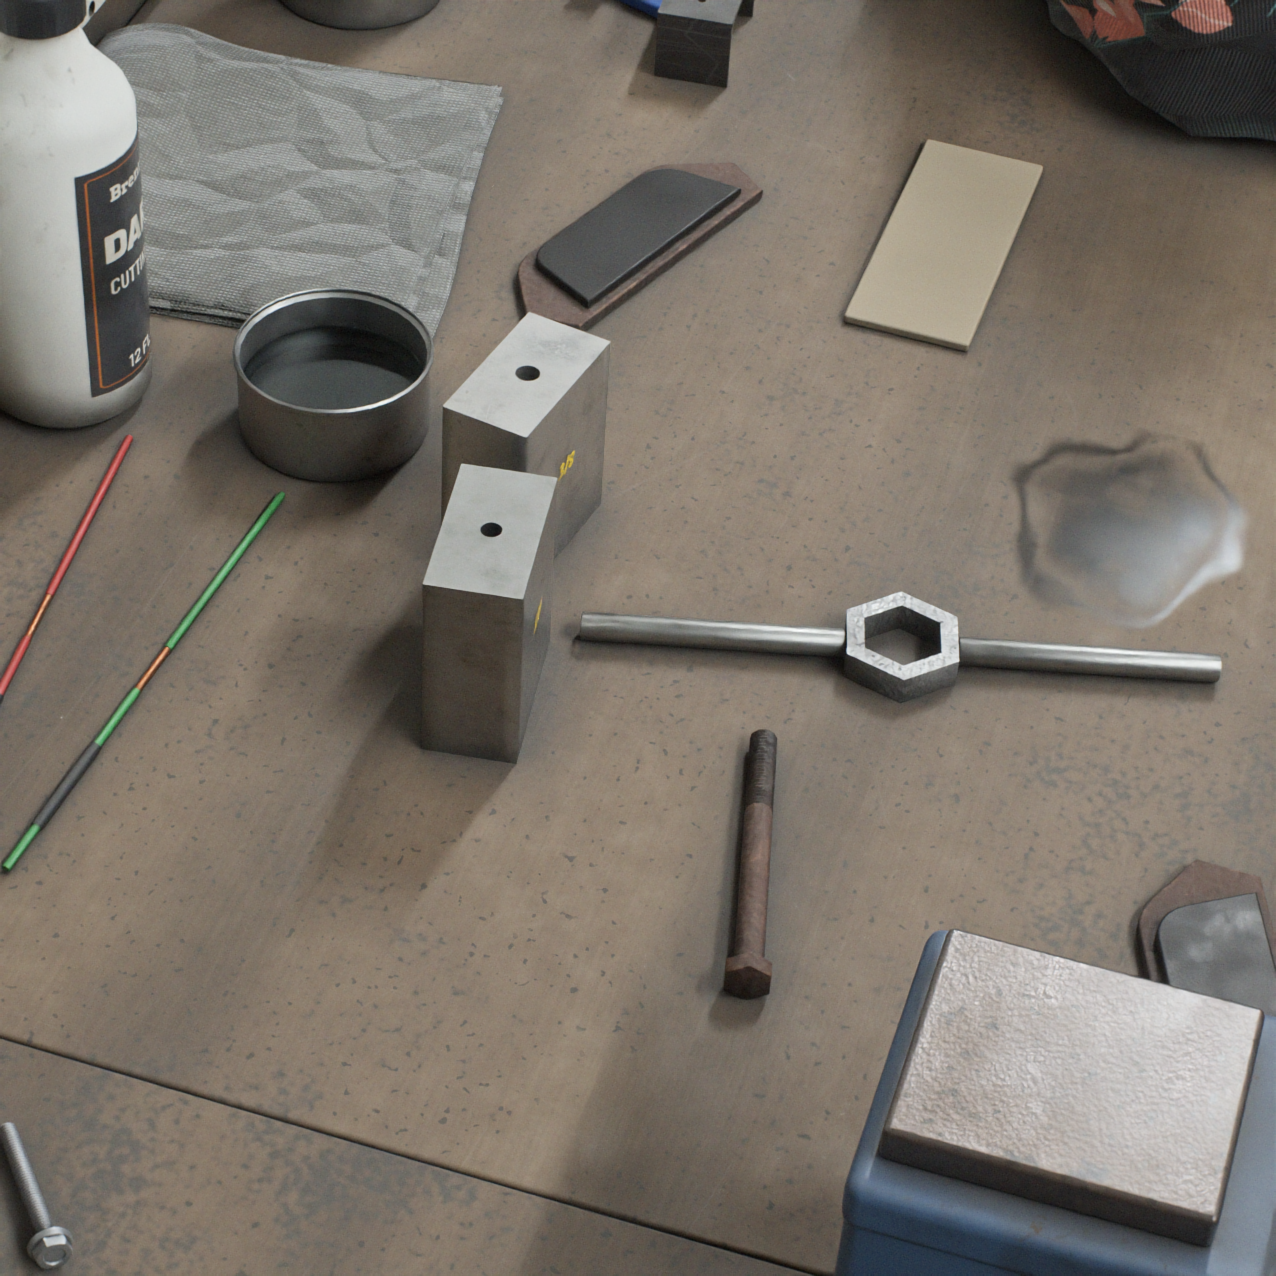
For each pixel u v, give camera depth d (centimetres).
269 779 103.1
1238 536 114.3
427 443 115.8
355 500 113.3
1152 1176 76.9
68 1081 93.7
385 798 102.8
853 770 104.7
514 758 104.0
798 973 98.2
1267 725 107.2
